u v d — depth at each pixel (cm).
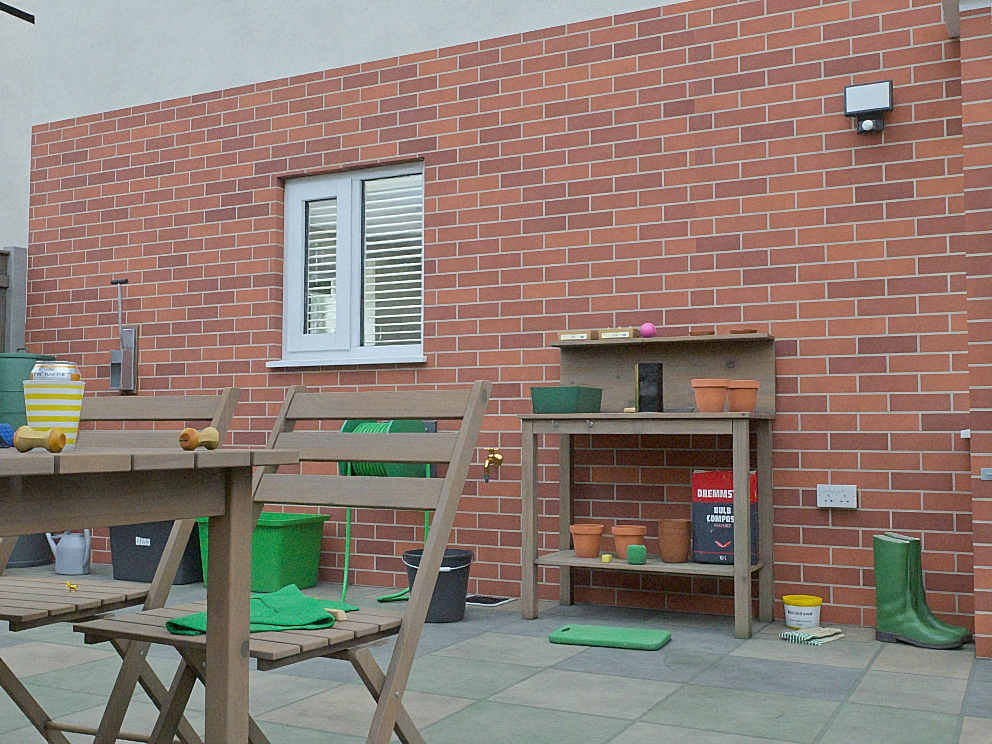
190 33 581.7
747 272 432.7
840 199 417.4
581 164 469.5
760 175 432.5
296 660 151.5
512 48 488.7
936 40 404.3
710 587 432.5
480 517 482.8
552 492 467.1
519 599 468.7
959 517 391.4
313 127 539.1
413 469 479.7
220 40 571.3
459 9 503.0
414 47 513.6
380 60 522.4
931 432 397.4
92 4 618.5
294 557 491.0
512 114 486.8
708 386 392.3
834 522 411.6
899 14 411.0
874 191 411.6
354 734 258.4
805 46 427.0
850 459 410.2
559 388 420.5
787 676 321.0
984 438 351.0
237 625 136.9
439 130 504.4
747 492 382.5
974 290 354.9
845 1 420.7
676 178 448.9
